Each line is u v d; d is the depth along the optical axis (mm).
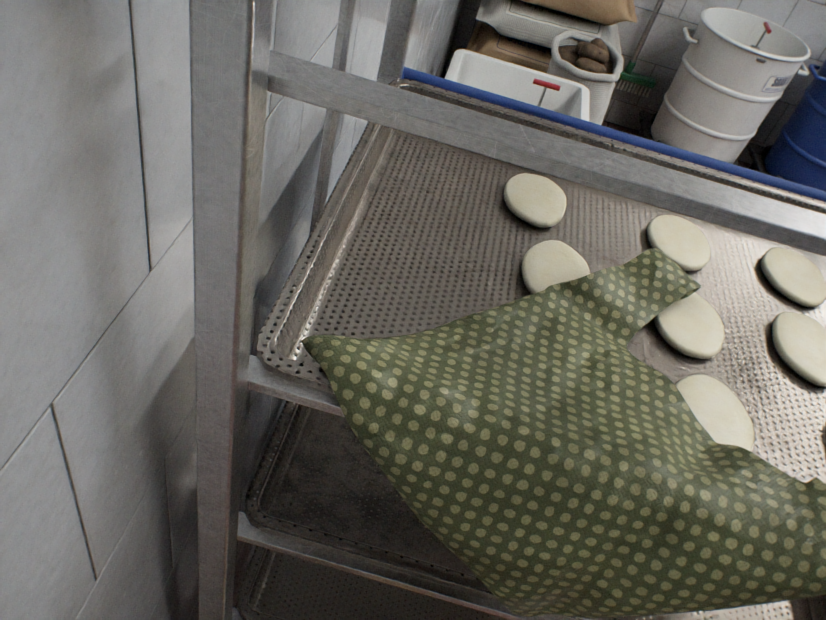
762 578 444
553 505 451
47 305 302
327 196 947
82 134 289
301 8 556
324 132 571
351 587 837
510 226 695
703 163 854
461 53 2139
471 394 470
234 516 545
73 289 320
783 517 446
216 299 362
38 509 351
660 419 513
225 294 358
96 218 322
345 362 454
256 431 934
